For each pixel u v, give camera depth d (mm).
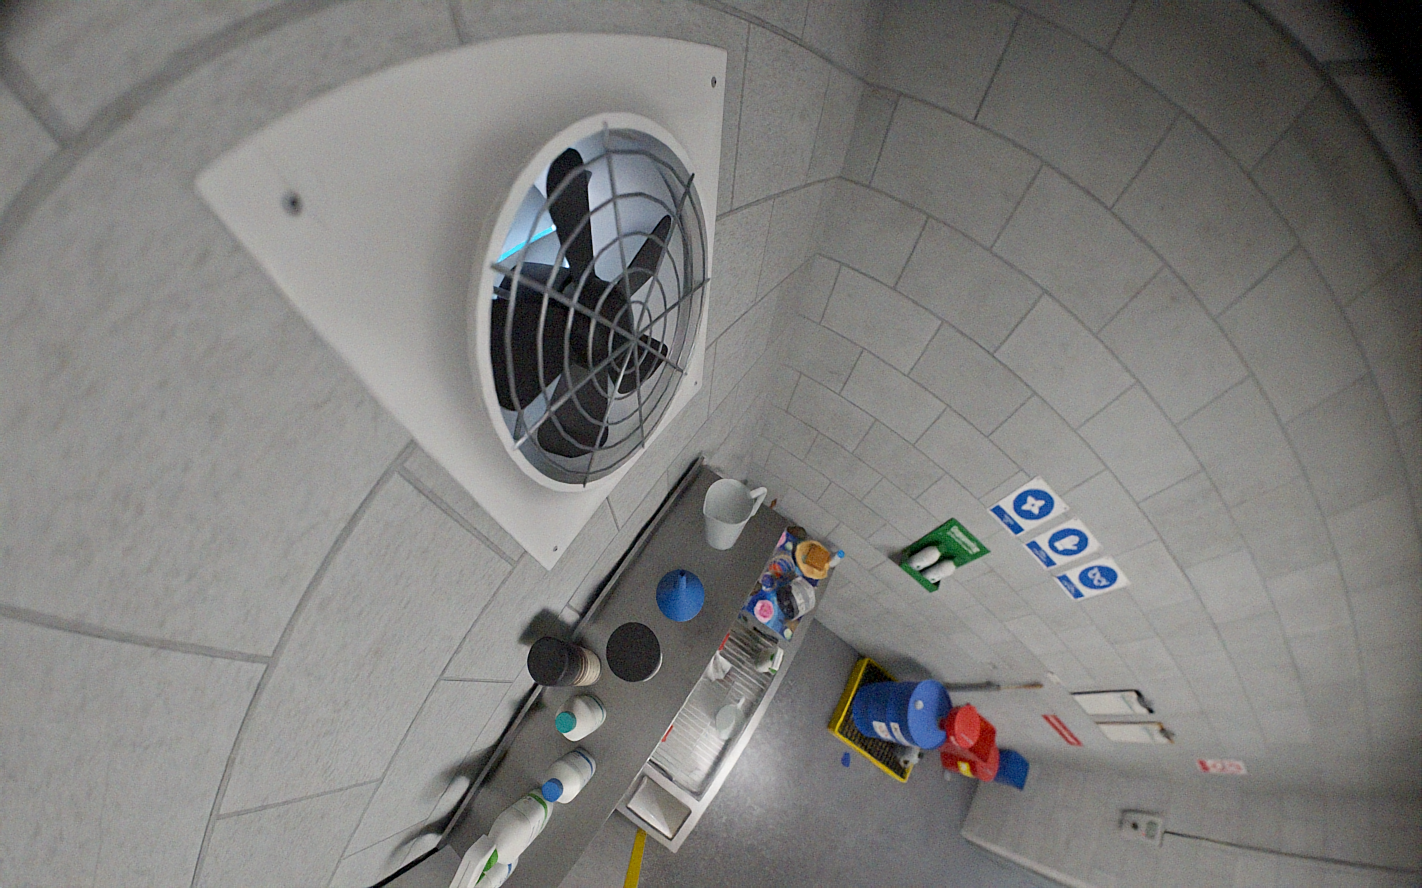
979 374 505
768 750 2001
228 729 91
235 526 77
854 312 622
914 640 1545
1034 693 1021
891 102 220
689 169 148
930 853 1643
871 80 205
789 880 1704
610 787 497
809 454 1146
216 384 50
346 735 190
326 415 99
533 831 400
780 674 1303
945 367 559
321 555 128
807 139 244
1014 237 261
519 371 196
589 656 486
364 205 58
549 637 381
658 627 579
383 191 59
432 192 74
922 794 1800
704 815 1887
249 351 56
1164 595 338
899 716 1417
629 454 341
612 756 514
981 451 632
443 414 151
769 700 1272
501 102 63
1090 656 657
